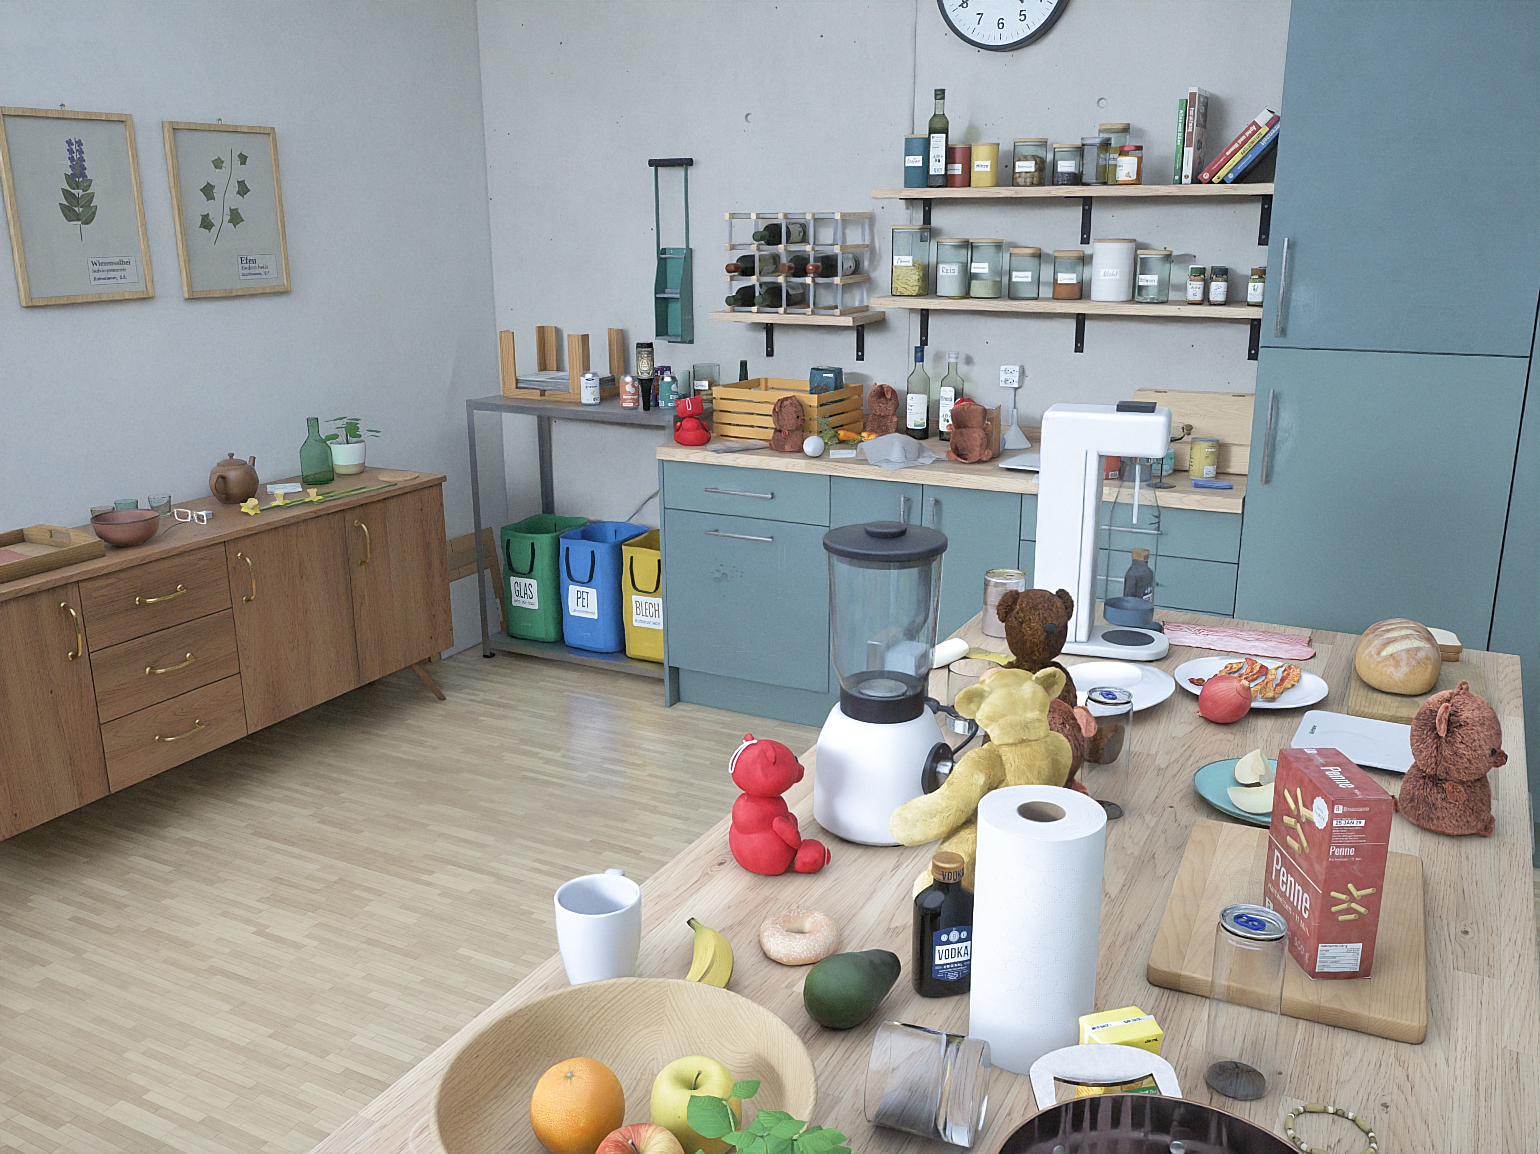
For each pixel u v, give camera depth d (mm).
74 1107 2537
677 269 4765
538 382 4809
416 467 4910
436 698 4637
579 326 5029
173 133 3830
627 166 4764
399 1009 2840
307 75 4247
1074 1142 980
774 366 4682
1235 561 3526
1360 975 1275
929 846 1593
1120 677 2035
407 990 2908
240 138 4036
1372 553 3343
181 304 3937
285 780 3981
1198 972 1289
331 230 4413
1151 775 1786
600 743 4237
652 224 4774
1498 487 3175
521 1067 1130
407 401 4827
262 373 4232
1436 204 3093
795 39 4354
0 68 3381
